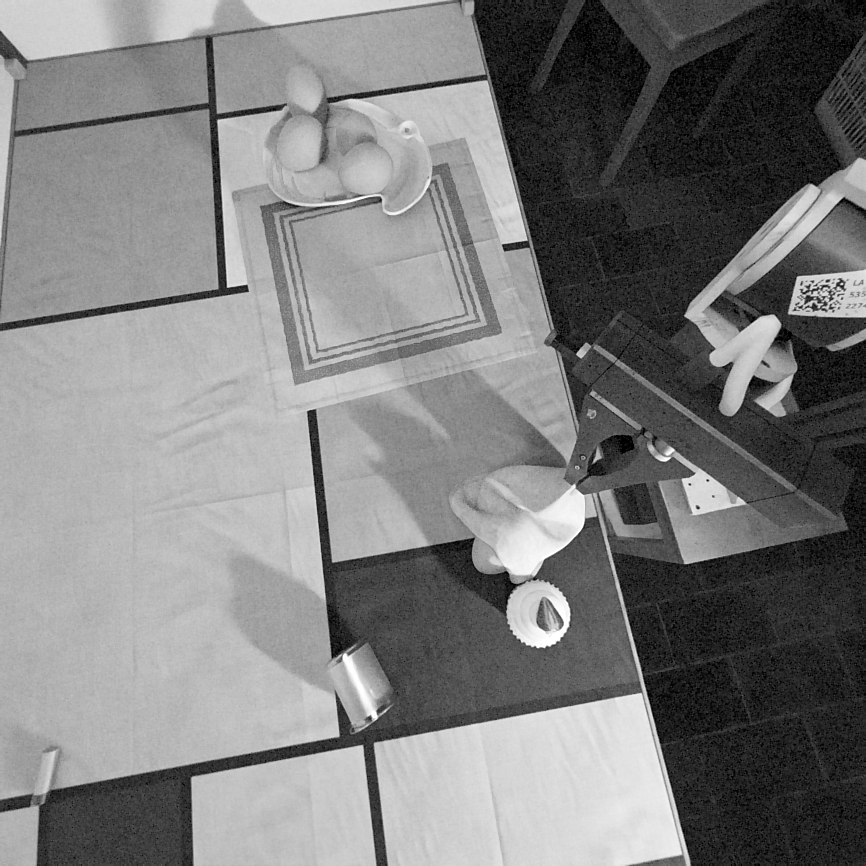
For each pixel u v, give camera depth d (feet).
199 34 2.133
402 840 1.342
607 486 0.983
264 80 2.069
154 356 1.739
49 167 1.966
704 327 0.669
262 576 1.533
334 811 1.363
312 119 1.759
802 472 0.544
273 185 1.863
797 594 3.704
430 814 1.357
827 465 0.553
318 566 1.539
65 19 1.989
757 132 4.852
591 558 1.532
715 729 3.474
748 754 3.430
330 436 1.651
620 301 4.382
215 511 1.590
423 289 1.790
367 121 1.758
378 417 1.666
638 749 1.391
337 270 1.817
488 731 1.409
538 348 1.724
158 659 1.474
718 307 0.715
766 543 2.320
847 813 3.328
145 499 1.604
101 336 1.763
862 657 3.583
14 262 1.851
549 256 4.515
